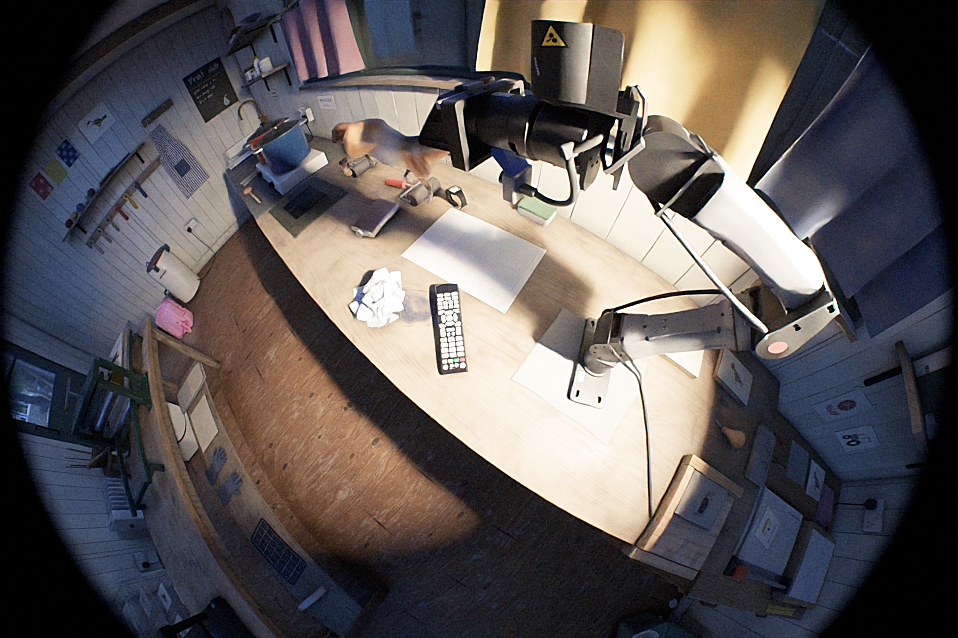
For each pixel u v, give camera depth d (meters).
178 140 0.927
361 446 1.178
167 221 1.231
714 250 0.424
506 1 0.252
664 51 0.183
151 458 0.373
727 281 0.439
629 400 0.449
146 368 0.563
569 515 0.993
